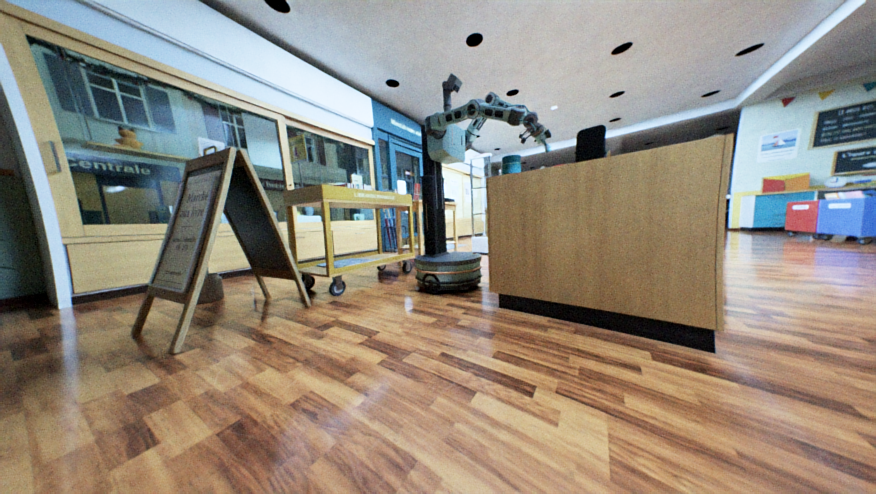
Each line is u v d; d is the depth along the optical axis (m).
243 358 1.104
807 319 1.369
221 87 2.831
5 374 1.236
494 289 1.489
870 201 3.537
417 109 5.057
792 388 0.872
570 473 0.570
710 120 7.317
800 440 0.697
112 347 1.365
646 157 1.071
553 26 3.225
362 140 4.235
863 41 4.676
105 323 1.727
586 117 6.083
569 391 0.795
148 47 2.734
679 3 3.201
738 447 0.660
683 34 3.717
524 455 0.602
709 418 0.731
